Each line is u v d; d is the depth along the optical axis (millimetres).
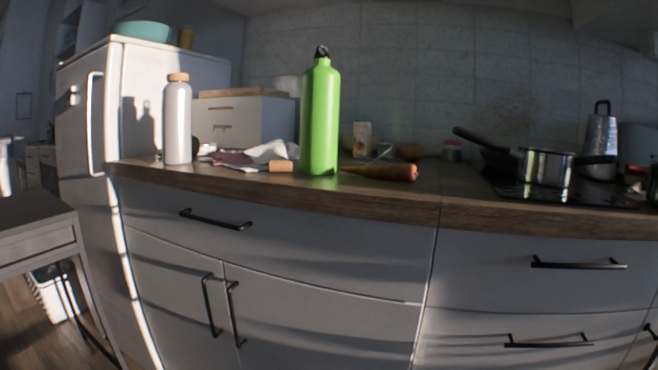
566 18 739
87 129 563
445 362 461
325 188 436
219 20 1138
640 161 591
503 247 404
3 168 1670
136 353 782
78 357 736
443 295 443
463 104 912
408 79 951
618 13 498
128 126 672
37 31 1801
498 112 879
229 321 575
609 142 580
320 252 473
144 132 732
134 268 674
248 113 815
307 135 528
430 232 415
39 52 1919
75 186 717
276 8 1008
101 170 631
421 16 899
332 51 1010
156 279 642
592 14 590
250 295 538
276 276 513
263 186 462
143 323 717
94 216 688
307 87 515
